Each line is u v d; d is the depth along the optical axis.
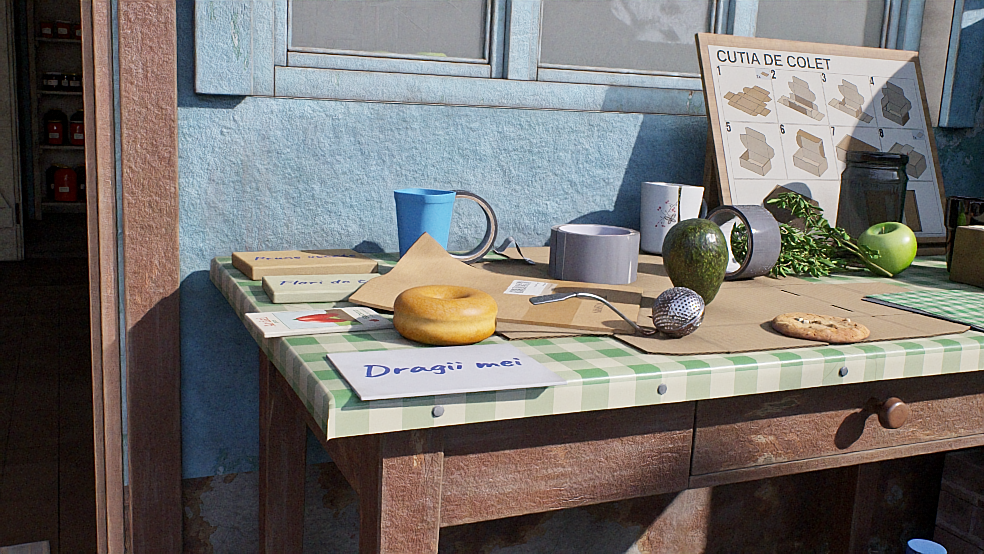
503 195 1.357
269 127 1.203
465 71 1.375
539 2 1.402
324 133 1.234
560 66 1.443
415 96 1.336
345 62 1.301
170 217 1.160
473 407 0.712
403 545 0.758
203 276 1.205
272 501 1.183
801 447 0.931
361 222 1.278
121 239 1.156
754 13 1.563
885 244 1.247
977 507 1.687
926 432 1.002
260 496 1.214
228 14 1.137
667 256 0.977
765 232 1.147
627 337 0.865
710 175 1.431
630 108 1.483
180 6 1.134
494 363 0.759
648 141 1.439
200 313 1.212
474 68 1.380
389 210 1.291
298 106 1.213
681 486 0.878
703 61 1.392
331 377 0.711
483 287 1.054
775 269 1.228
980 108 1.716
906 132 1.533
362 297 0.931
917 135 1.542
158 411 1.199
